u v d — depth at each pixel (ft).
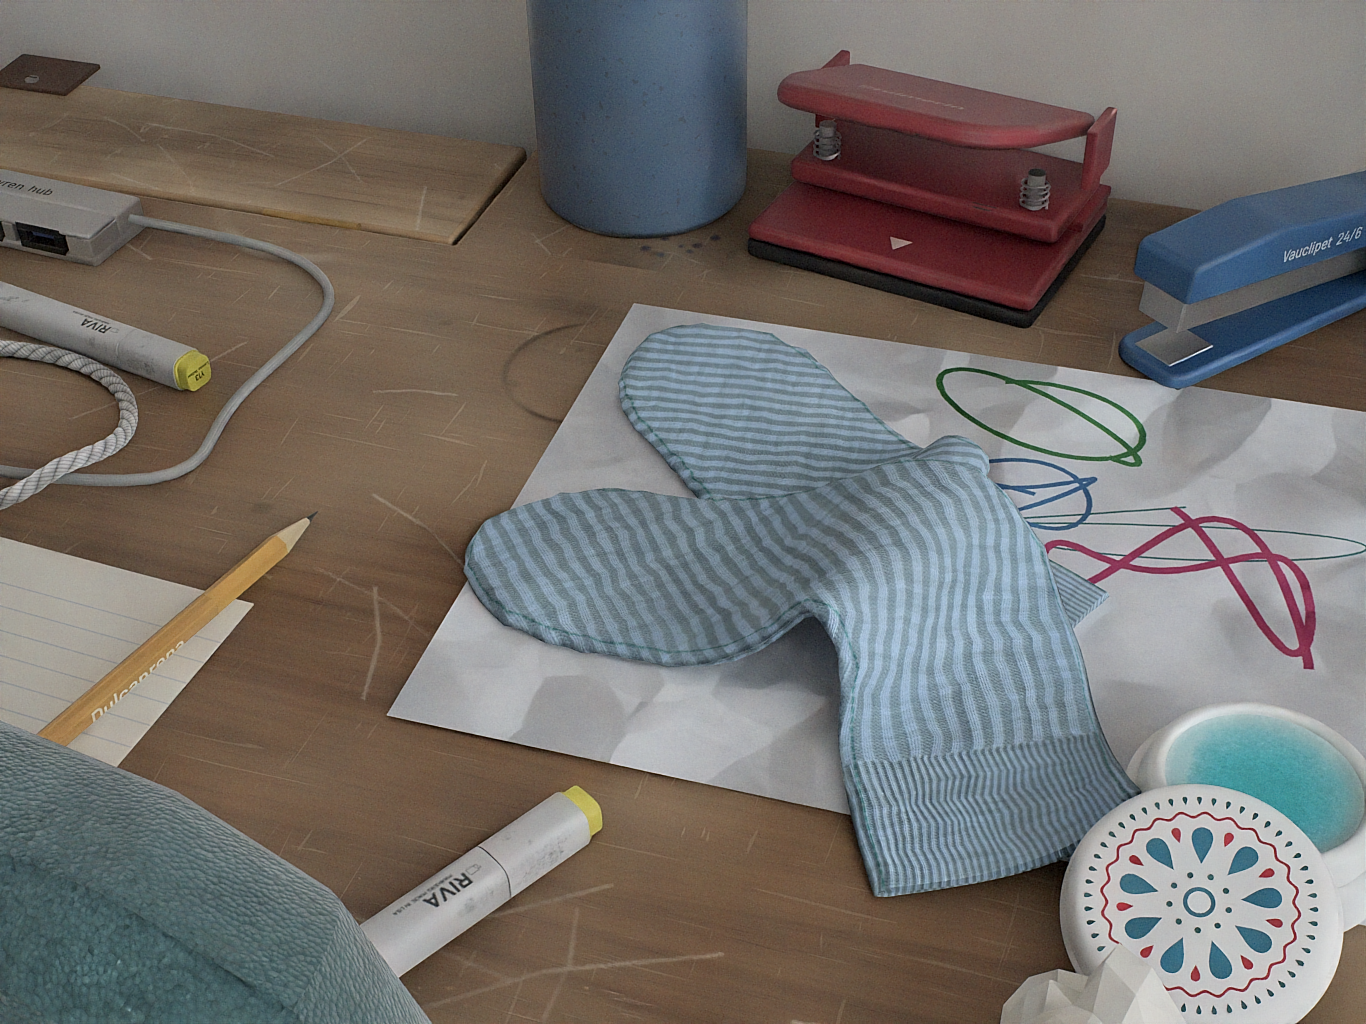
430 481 1.797
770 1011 1.299
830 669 1.570
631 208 2.122
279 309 2.054
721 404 1.859
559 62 2.039
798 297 2.052
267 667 1.591
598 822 1.413
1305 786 1.376
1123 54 2.174
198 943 0.539
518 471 1.807
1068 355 1.949
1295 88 2.132
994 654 1.535
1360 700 1.527
